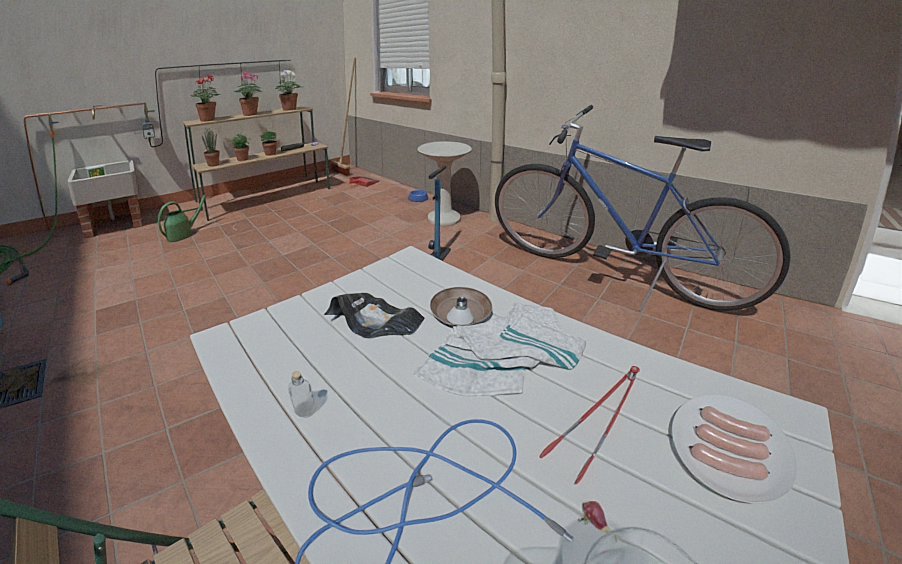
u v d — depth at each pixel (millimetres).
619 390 498
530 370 592
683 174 1796
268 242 2466
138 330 1411
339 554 272
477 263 2184
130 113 2745
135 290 1726
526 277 1984
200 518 636
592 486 335
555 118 2419
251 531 415
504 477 371
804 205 1281
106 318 1443
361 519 320
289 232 2637
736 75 1539
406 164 3625
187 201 3146
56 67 2286
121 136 2699
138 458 778
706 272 1677
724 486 271
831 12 1136
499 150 2689
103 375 1088
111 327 1388
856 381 730
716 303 1379
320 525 308
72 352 1162
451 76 3086
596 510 288
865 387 692
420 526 311
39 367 1022
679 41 1757
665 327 1372
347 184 3712
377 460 416
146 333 1403
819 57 1205
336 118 4242
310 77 3970
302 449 428
